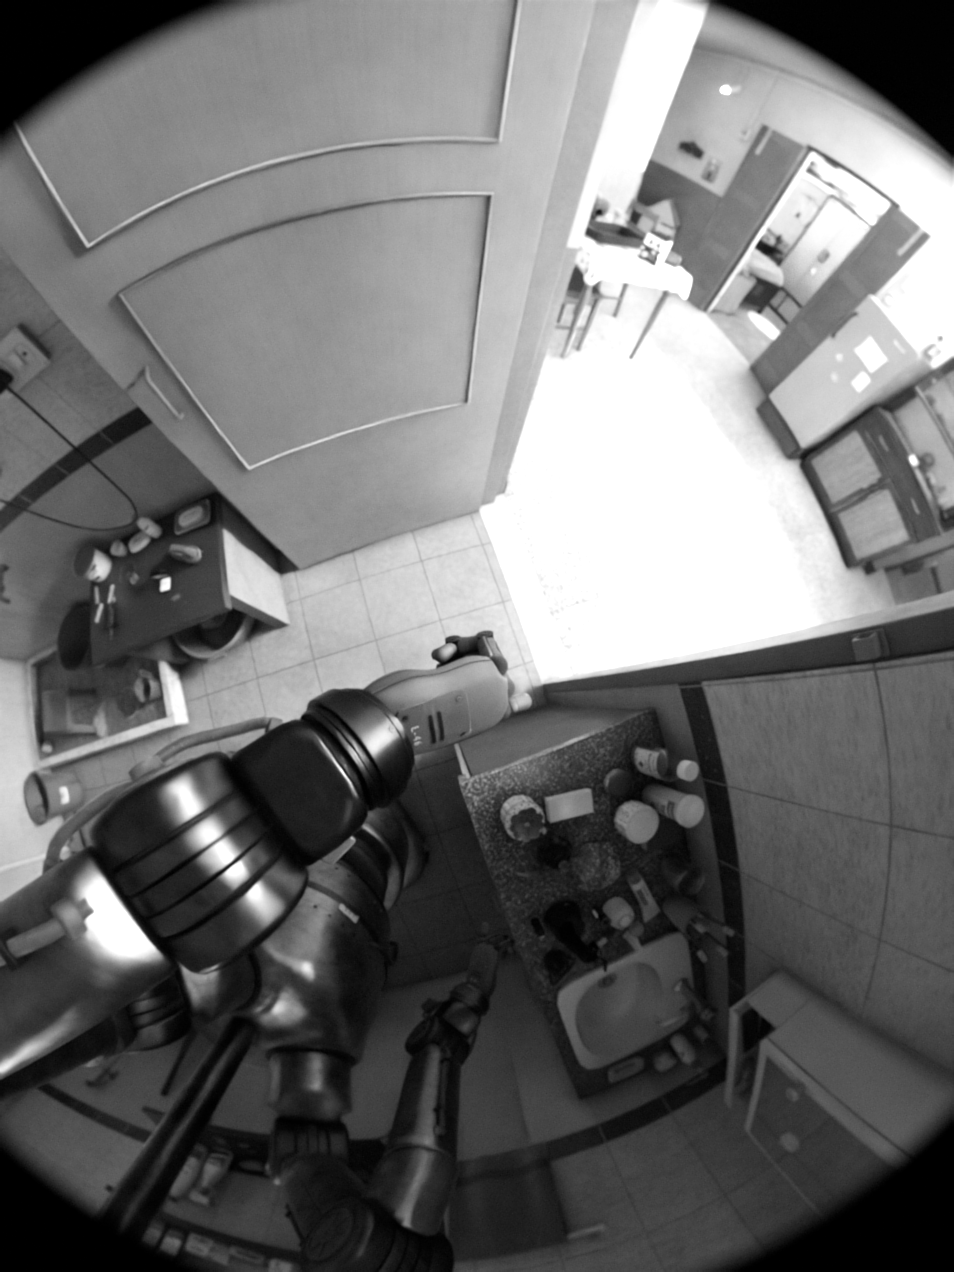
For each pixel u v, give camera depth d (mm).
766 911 387
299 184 221
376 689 166
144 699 1206
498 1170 273
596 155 252
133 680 1302
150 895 67
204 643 1361
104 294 221
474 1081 631
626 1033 567
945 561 1780
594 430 1732
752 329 2292
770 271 1785
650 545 1628
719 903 524
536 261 485
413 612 1485
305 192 237
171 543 922
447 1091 193
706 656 511
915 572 1770
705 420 1852
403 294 487
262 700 1379
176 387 466
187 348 404
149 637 869
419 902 1283
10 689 1033
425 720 169
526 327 671
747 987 408
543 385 1768
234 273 320
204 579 911
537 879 602
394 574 1507
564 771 642
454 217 347
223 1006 244
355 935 464
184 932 69
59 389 361
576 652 1508
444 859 1324
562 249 457
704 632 1574
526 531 1586
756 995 309
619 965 561
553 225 399
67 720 1061
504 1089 579
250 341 461
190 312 344
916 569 1814
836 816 270
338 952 404
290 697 1391
